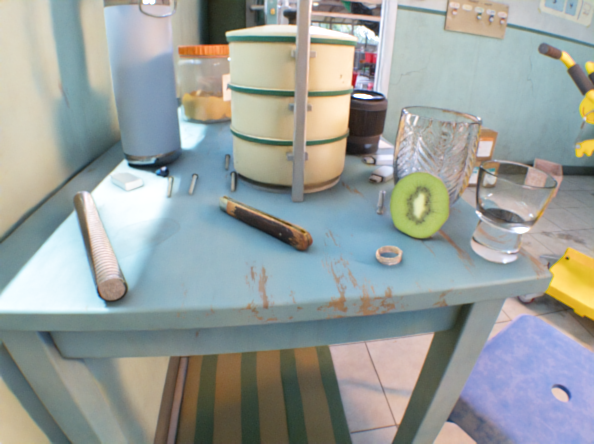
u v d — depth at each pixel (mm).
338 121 359
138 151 413
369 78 10567
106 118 539
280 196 367
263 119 337
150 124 401
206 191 371
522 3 2073
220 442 767
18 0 285
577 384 478
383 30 2091
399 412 865
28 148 327
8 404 262
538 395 466
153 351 271
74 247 260
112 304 206
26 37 308
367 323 293
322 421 835
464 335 310
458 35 2133
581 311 1063
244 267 251
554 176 2277
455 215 345
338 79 335
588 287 1191
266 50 305
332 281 241
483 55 2222
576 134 2657
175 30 1041
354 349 1064
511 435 408
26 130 322
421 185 288
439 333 347
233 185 379
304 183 368
